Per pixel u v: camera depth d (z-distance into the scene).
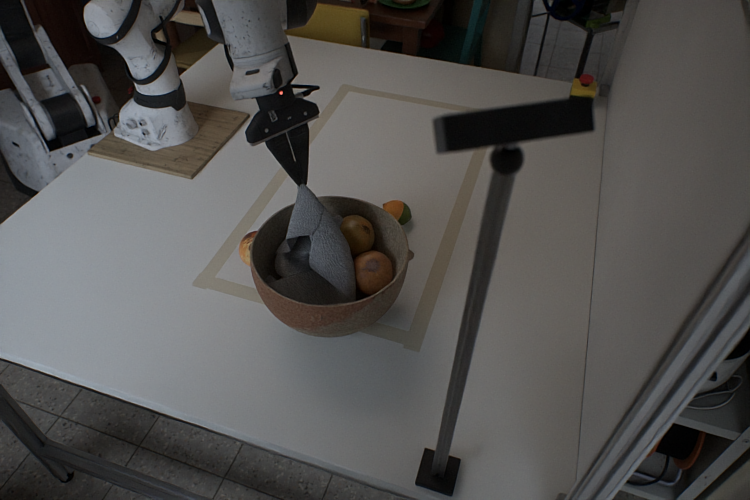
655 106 0.989
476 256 0.531
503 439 0.933
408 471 0.892
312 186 1.397
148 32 1.290
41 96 2.403
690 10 0.903
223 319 1.100
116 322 1.090
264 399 0.978
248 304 1.127
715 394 1.326
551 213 1.339
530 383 1.009
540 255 1.239
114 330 1.077
